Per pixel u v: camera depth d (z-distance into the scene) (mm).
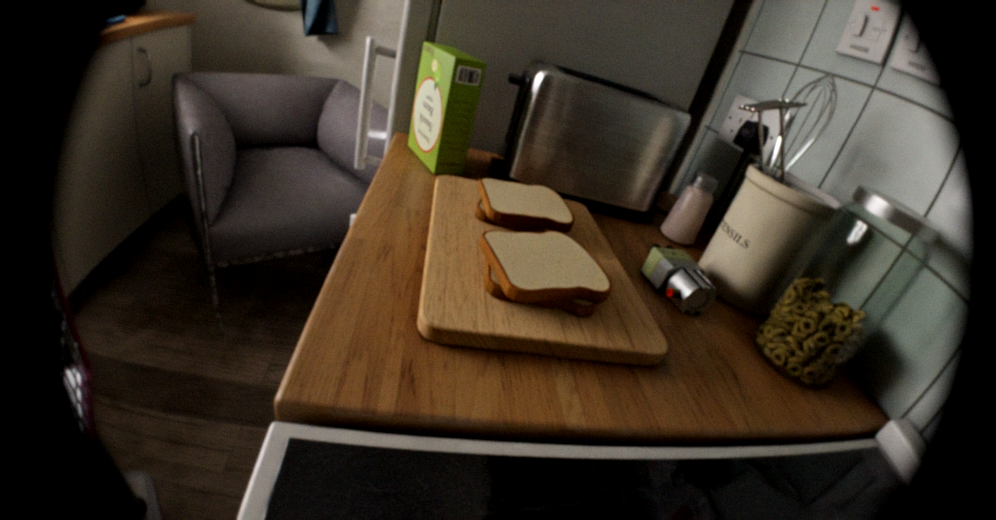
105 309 1222
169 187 1577
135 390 1038
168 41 1347
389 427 261
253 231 1199
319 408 247
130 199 1329
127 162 1274
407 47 688
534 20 686
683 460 288
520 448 268
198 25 1785
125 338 1164
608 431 292
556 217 483
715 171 745
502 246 389
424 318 316
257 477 205
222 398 1120
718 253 511
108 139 1144
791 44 594
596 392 320
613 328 368
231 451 1001
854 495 287
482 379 301
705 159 778
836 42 510
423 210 504
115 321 1200
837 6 507
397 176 571
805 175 548
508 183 537
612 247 556
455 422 267
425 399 274
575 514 235
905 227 305
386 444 245
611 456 280
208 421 1048
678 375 363
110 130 1145
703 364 386
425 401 272
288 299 1540
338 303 329
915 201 389
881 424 369
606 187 622
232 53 1882
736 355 413
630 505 248
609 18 695
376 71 2025
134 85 1217
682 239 620
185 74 1337
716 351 410
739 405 347
